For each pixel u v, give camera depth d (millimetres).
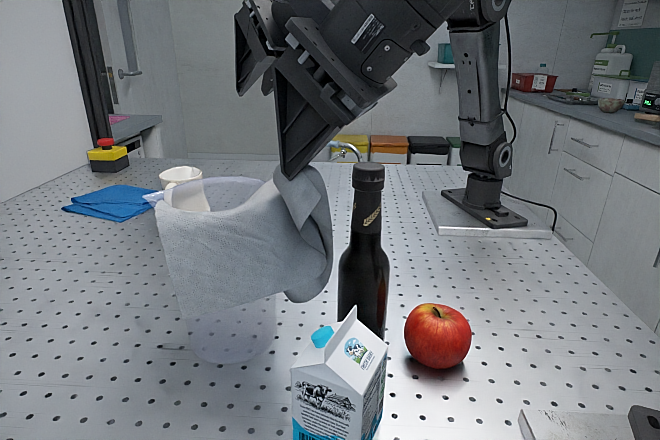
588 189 1828
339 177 1061
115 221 787
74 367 435
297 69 294
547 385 417
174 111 2960
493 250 689
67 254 664
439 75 2897
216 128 4381
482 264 645
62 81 1041
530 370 436
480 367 439
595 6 2674
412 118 3024
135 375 425
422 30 266
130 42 2314
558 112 2116
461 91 688
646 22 2384
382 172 386
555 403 398
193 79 4199
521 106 2581
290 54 292
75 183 995
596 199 1766
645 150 1482
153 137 1719
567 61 2811
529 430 350
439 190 968
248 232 369
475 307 539
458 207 822
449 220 761
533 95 2467
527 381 422
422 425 372
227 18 3956
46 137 993
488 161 731
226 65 4125
